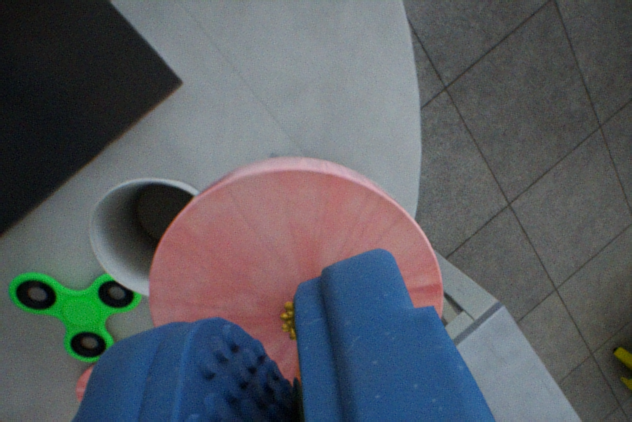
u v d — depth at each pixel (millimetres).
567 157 1288
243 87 329
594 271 1508
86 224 327
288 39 327
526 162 1245
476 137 1161
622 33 1196
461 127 1136
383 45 352
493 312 513
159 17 296
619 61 1226
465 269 1312
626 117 1308
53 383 362
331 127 362
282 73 334
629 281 1590
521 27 1091
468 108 1123
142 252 317
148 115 315
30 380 355
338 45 341
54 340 350
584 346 1640
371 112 369
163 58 305
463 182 1199
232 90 327
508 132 1189
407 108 378
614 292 1584
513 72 1128
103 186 321
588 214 1400
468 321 530
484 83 1112
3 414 357
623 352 1646
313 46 335
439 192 1185
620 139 1331
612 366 1747
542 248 1387
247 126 340
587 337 1626
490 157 1199
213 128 332
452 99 1099
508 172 1237
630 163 1381
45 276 324
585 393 1752
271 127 346
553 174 1293
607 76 1231
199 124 328
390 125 379
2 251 315
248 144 345
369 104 366
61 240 325
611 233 1467
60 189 313
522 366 560
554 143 1254
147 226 338
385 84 364
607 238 1470
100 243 273
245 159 348
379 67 357
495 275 1361
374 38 348
